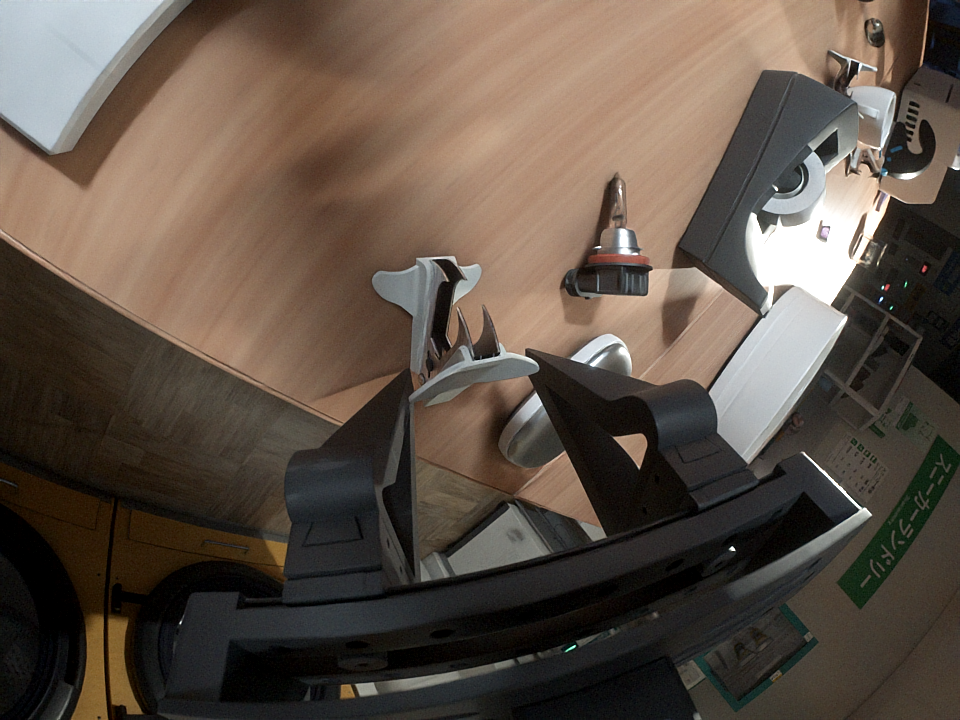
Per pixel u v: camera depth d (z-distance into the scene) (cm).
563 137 12.1
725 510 6.0
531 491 31.8
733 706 112.3
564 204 14.3
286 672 5.9
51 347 52.6
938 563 97.3
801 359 33.1
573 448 11.8
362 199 10.4
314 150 8.7
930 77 23.9
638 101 12.3
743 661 126.4
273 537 133.5
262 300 10.7
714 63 12.2
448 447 21.1
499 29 8.4
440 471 165.8
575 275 16.2
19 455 56.3
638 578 5.6
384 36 7.4
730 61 12.4
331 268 11.4
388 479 7.9
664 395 7.8
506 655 6.7
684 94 12.9
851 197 37.0
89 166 5.4
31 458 59.4
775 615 144.3
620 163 14.2
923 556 106.1
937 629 78.4
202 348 10.5
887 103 14.5
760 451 157.1
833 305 319.1
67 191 5.3
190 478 97.4
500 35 8.6
